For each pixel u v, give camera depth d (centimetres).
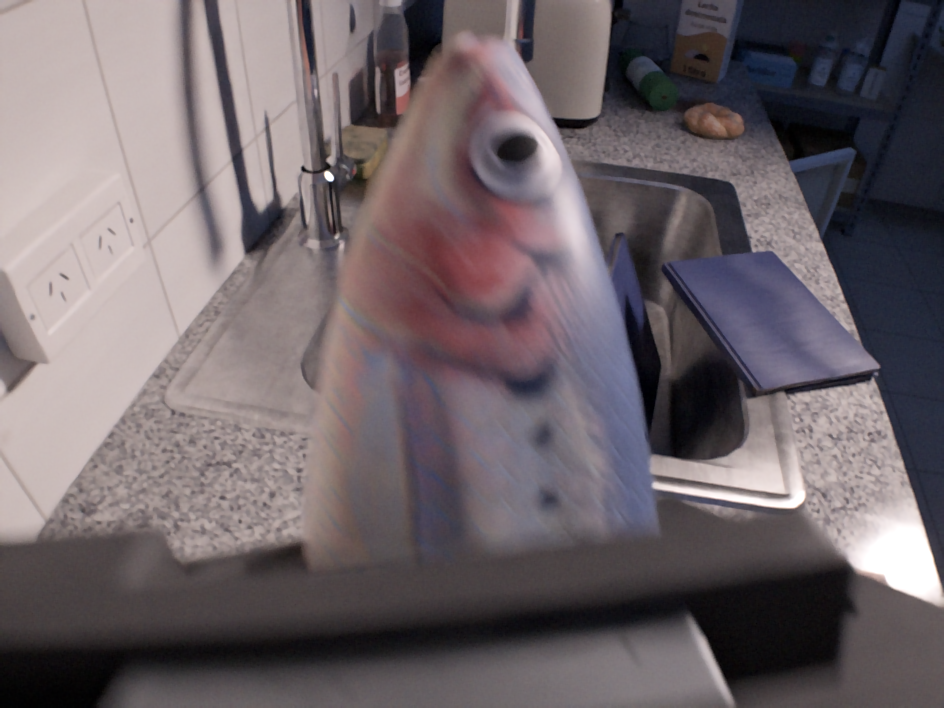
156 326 53.5
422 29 120.0
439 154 9.0
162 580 5.1
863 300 218.6
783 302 62.0
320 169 63.0
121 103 44.1
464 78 9.2
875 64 221.6
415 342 8.2
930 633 6.3
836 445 50.2
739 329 58.9
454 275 8.4
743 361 55.7
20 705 5.1
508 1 49.8
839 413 52.8
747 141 93.4
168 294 54.5
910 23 227.2
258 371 54.0
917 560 42.3
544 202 8.8
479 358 8.2
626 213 84.4
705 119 92.3
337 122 66.5
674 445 71.7
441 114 9.2
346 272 9.1
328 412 8.6
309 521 8.9
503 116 9.1
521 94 9.4
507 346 8.3
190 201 55.5
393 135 89.6
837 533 44.1
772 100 223.5
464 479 8.0
